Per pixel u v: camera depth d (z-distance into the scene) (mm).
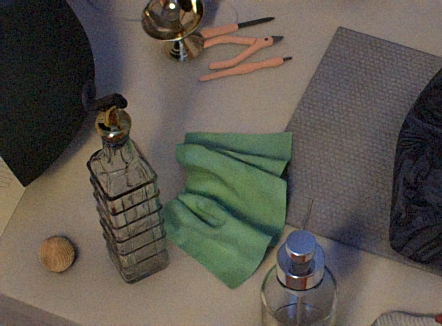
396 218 1346
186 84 1508
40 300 1321
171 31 1506
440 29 1581
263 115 1485
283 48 1549
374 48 1547
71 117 1298
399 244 1358
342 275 1361
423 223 1333
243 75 1520
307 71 1529
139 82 1506
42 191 1405
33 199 1398
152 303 1327
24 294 1324
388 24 1581
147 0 1586
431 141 1379
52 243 1318
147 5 1499
